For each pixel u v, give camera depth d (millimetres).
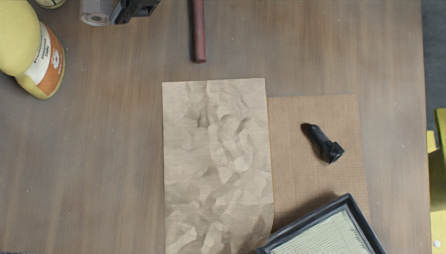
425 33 1693
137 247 681
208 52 746
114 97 731
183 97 729
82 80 738
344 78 734
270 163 700
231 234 677
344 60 741
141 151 712
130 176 704
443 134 888
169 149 710
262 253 635
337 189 692
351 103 721
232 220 682
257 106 719
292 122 715
